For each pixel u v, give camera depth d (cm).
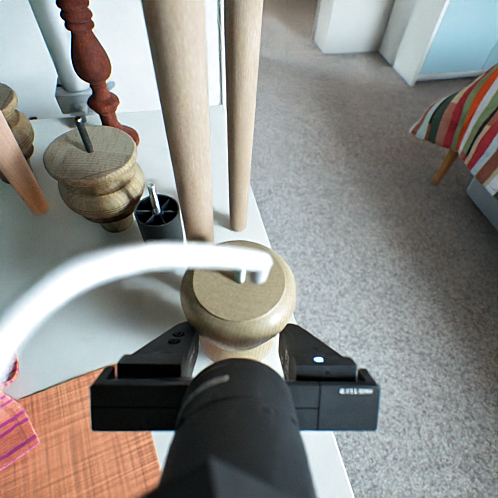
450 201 138.5
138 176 42.7
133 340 39.4
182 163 25.1
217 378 16.3
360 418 19.1
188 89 20.7
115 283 43.6
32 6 50.9
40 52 93.0
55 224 48.4
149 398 18.3
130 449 33.1
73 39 45.6
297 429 14.6
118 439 33.5
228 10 27.6
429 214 133.5
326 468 33.3
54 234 47.4
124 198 41.1
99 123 62.1
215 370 17.2
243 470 10.7
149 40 19.2
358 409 19.0
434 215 133.4
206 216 30.2
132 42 96.3
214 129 63.2
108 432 33.8
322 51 206.4
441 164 136.9
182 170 25.7
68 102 60.8
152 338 39.7
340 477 32.9
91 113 64.7
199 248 9.9
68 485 31.2
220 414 13.5
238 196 43.6
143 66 101.8
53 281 7.3
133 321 40.8
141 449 33.1
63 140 40.3
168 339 24.1
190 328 26.1
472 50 181.5
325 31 198.9
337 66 197.4
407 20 183.6
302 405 18.8
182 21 17.8
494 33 176.9
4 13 84.8
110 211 41.0
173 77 20.1
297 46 208.7
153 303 42.3
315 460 33.6
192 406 15.2
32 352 38.0
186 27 18.1
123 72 101.8
